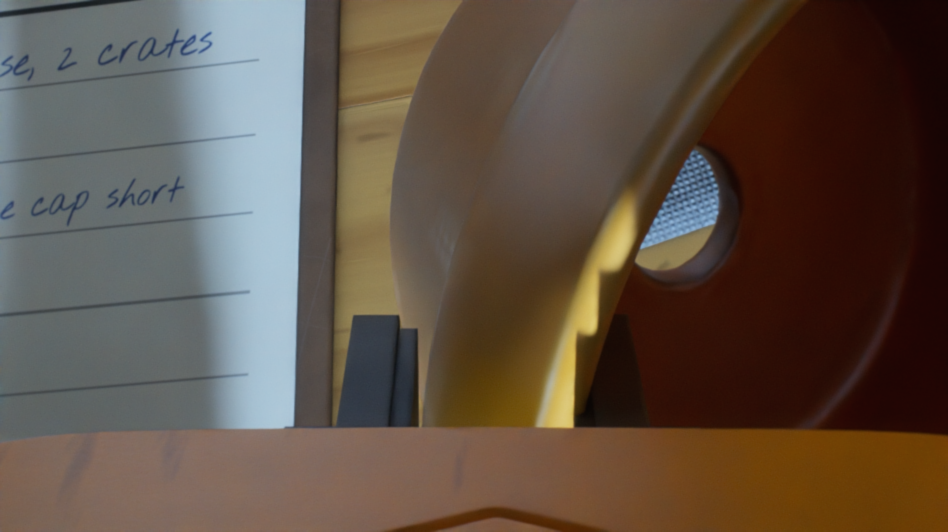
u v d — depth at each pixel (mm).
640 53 247
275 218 596
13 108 628
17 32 636
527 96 266
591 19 262
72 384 593
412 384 248
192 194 605
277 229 595
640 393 240
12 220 615
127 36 627
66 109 623
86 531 175
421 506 177
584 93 253
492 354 253
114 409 588
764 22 236
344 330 585
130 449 190
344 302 588
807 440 189
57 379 595
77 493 182
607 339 257
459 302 264
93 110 621
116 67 624
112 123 618
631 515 174
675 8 247
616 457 186
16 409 594
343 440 191
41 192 616
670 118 236
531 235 251
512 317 250
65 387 593
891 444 189
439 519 174
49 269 607
